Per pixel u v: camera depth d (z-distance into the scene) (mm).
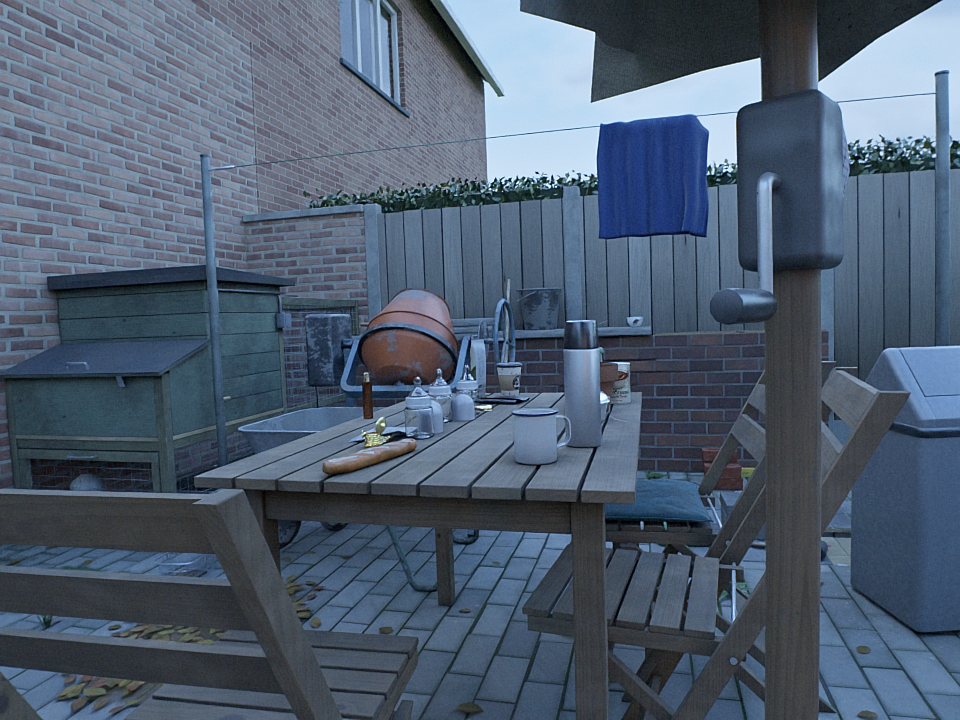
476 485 979
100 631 2073
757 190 419
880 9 523
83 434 2884
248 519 493
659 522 1631
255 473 1110
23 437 2978
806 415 447
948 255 2180
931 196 3706
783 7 433
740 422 1850
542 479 1001
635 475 1006
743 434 1756
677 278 4103
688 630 1072
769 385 463
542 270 4318
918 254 3745
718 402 3828
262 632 527
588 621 995
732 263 4012
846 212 3829
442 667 1805
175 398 2832
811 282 443
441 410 1529
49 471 3215
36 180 3170
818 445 453
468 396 1636
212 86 4518
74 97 3396
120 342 3168
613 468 1056
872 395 932
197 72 4359
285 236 4780
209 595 551
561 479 997
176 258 4143
